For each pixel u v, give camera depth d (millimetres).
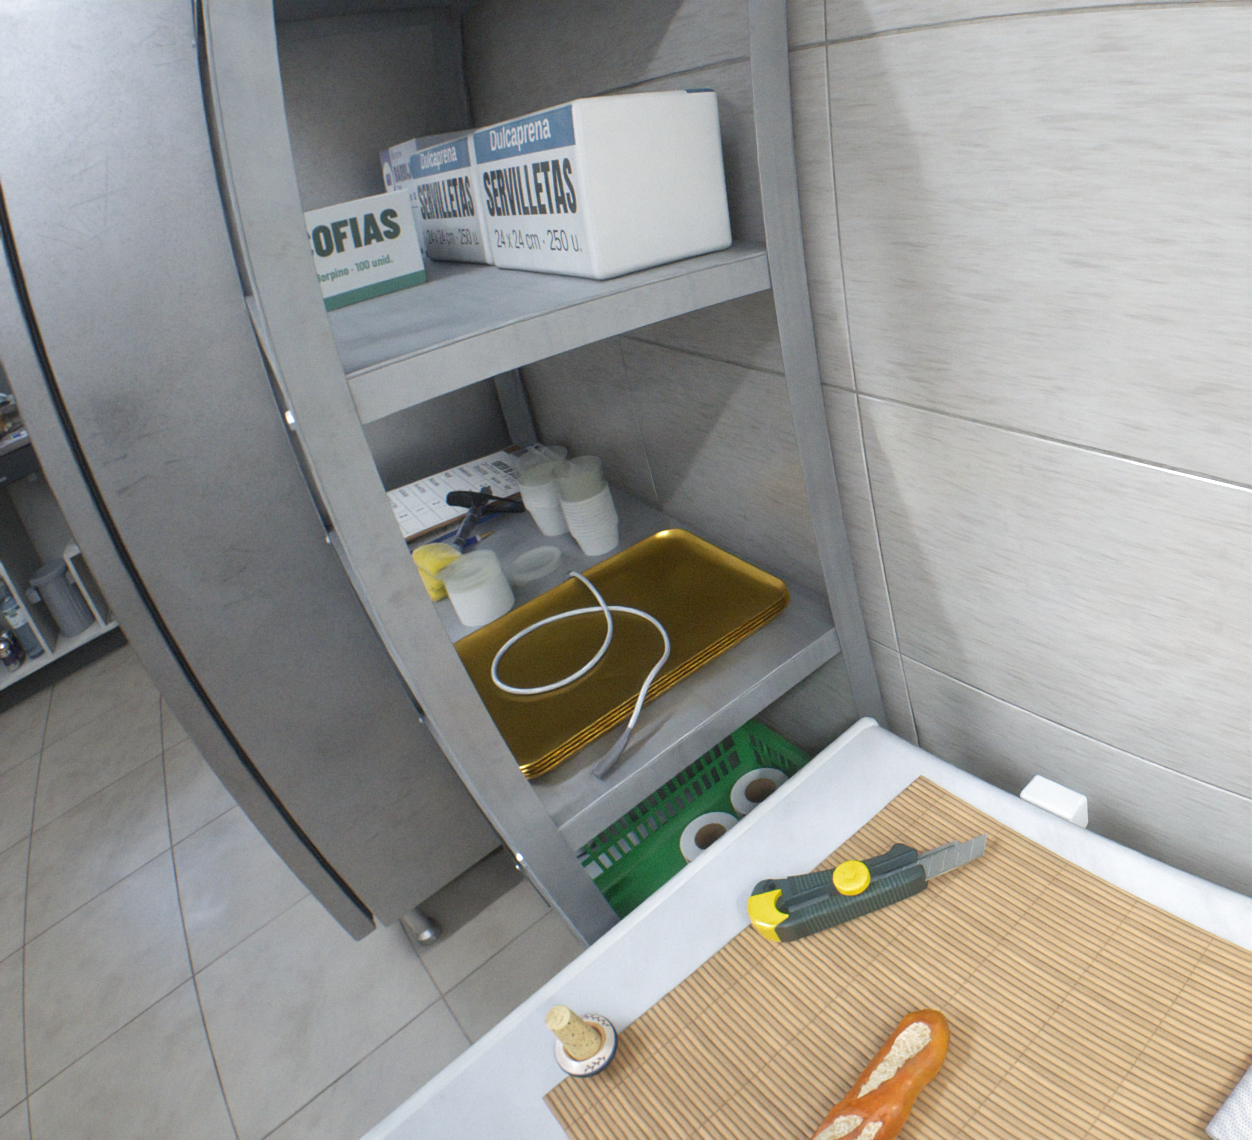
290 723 750
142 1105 423
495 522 818
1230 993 421
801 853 505
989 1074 365
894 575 684
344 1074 688
